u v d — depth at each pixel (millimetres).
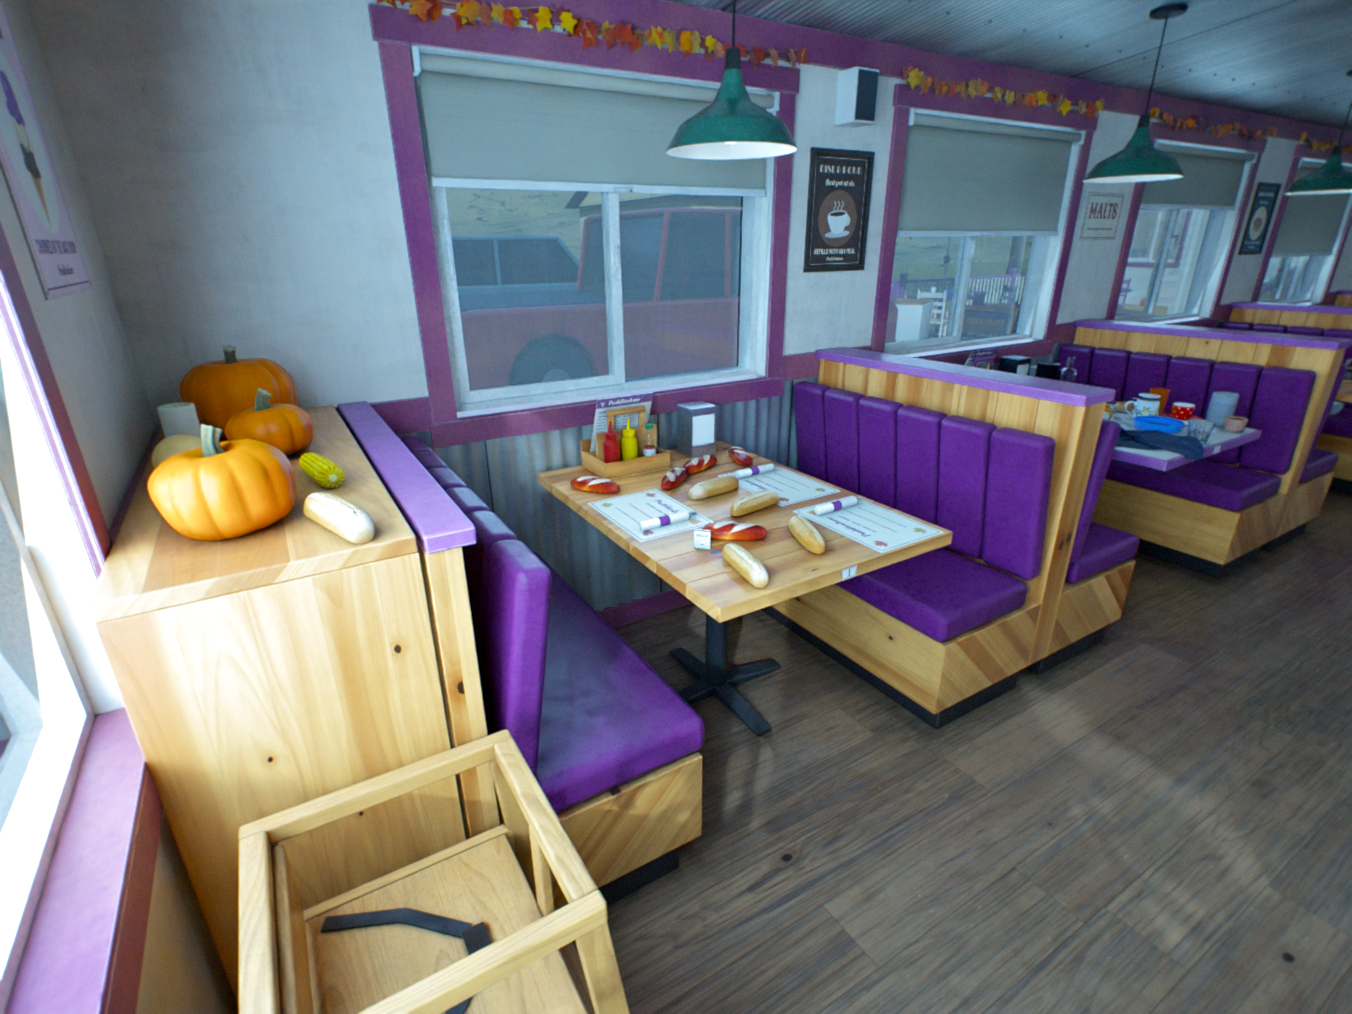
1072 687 2409
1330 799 1915
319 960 992
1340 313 4347
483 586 1403
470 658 1201
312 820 985
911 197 2972
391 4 1760
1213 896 1637
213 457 1041
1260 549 3456
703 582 1609
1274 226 4801
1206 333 3342
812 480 2290
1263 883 1669
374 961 989
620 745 1504
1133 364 3531
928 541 1825
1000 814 1879
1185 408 2903
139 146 1620
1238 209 4477
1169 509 3221
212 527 1036
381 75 1824
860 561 1705
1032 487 2063
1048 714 2273
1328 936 1540
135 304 1708
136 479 1395
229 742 1029
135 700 944
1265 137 4312
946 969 1481
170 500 1017
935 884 1677
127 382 1579
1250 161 4359
